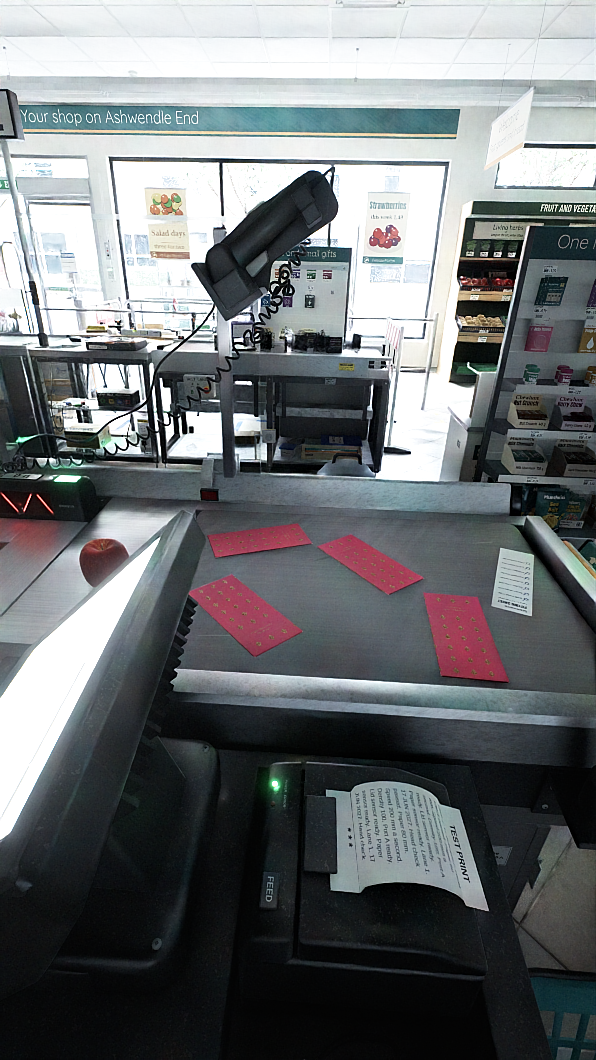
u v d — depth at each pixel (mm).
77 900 198
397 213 6654
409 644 679
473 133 6171
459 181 6408
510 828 608
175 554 393
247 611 732
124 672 278
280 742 561
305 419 3950
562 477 2462
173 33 4346
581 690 611
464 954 341
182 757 479
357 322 14444
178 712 549
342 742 555
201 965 378
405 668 638
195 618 719
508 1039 345
